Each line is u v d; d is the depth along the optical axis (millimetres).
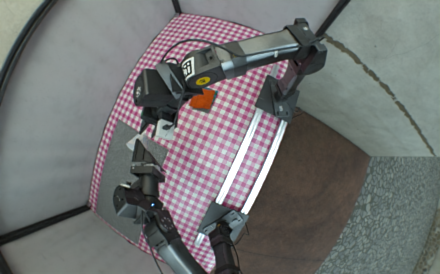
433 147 434
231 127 666
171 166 649
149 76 213
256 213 1440
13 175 152
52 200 332
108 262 376
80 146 505
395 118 624
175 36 720
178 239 259
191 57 222
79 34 272
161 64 224
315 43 187
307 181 1471
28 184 210
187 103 677
